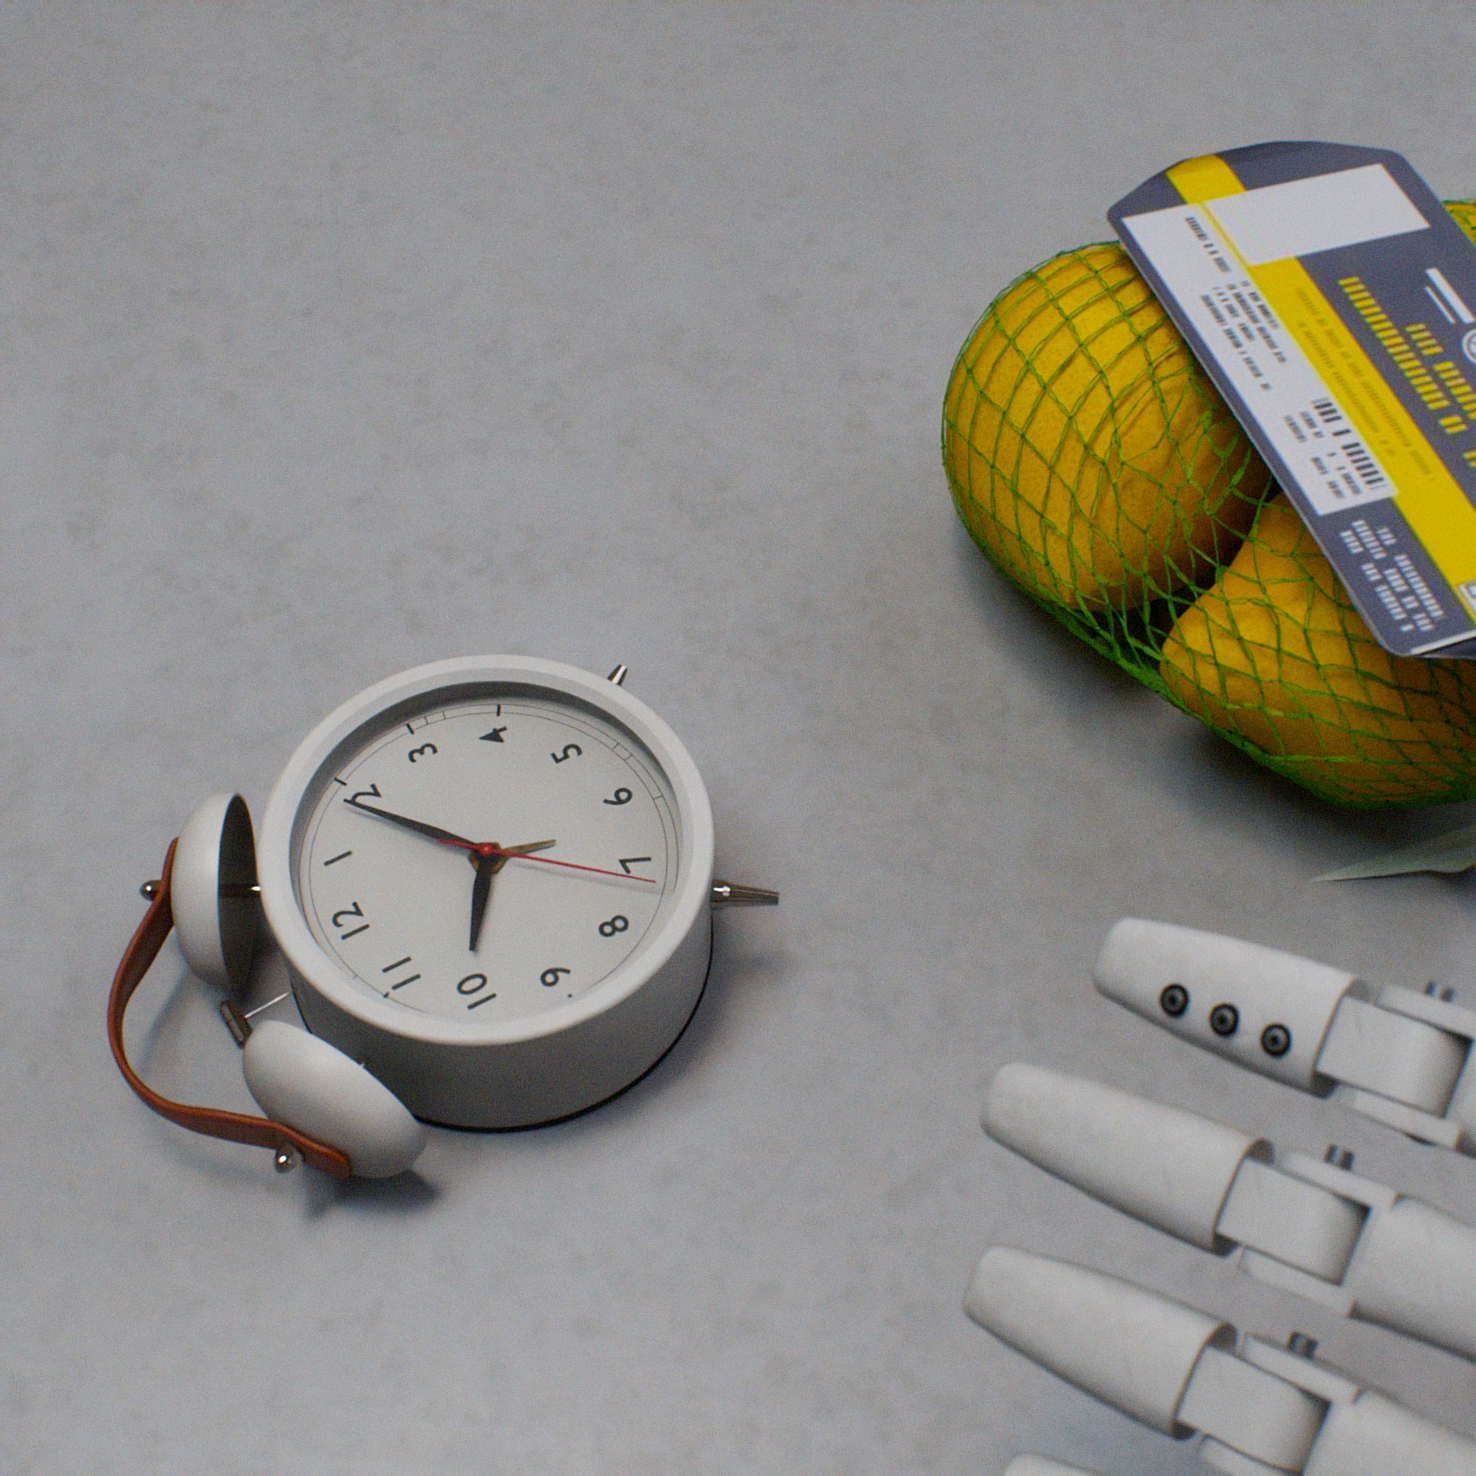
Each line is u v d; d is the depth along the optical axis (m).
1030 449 0.375
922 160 0.493
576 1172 0.351
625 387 0.451
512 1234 0.345
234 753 0.397
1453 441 0.351
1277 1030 0.225
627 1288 0.340
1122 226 0.380
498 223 0.480
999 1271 0.237
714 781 0.395
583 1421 0.327
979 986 0.371
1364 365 0.361
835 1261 0.342
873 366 0.455
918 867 0.385
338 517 0.430
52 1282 0.338
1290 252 0.377
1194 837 0.388
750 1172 0.351
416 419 0.445
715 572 0.423
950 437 0.397
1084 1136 0.236
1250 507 0.386
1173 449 0.369
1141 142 0.499
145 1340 0.333
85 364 0.455
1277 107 0.507
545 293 0.467
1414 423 0.354
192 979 0.370
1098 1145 0.235
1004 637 0.414
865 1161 0.352
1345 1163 0.223
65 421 0.445
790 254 0.474
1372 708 0.348
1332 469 0.347
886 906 0.380
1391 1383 0.330
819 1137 0.355
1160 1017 0.236
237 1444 0.324
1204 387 0.372
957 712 0.404
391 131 0.498
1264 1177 0.224
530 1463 0.323
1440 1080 0.217
